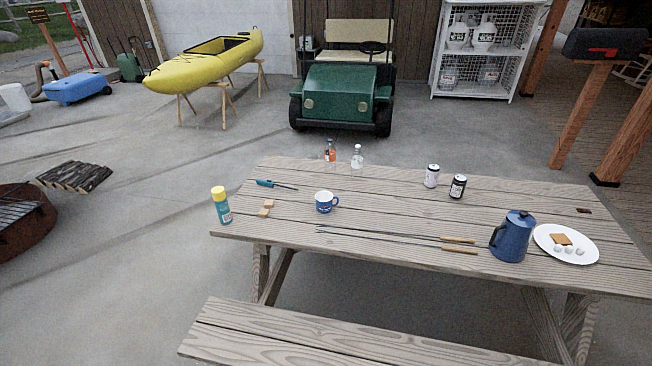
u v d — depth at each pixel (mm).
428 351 1238
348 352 1243
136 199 2834
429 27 4818
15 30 11354
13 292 2035
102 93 5351
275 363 1215
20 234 2289
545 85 5128
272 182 1644
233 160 3368
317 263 2171
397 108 4468
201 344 1284
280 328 1332
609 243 1278
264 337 1302
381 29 4375
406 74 5301
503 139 3612
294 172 1779
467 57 4943
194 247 2325
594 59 2443
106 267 2188
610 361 1597
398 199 1552
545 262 1206
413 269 2108
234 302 1442
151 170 3240
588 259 1195
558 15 4063
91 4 5831
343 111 3352
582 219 1400
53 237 2451
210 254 2264
